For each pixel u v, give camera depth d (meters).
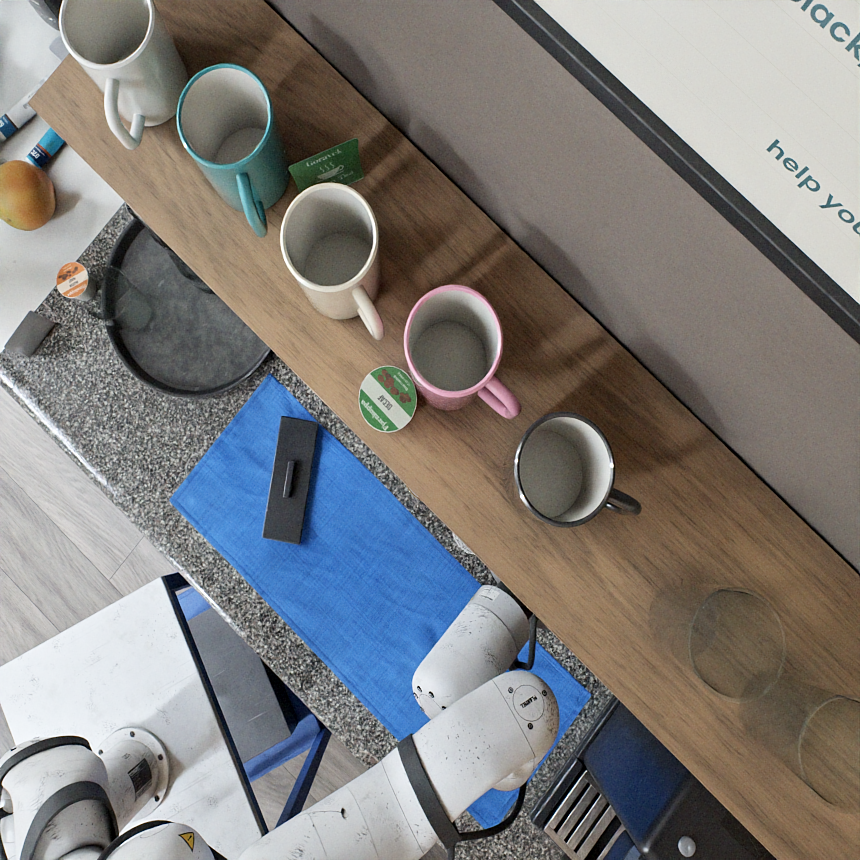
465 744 0.647
